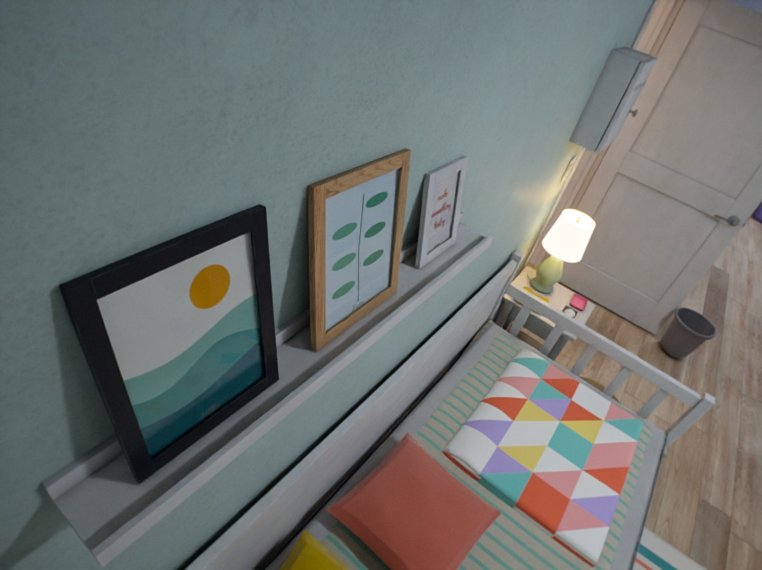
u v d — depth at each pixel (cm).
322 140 59.3
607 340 202.2
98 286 41.7
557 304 235.4
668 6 247.6
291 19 44.9
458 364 202.1
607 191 308.9
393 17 57.2
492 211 146.1
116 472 55.6
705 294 395.3
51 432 47.6
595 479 166.2
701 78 251.9
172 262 47.5
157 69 36.8
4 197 32.3
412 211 95.0
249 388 66.3
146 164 40.7
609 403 198.6
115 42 32.9
